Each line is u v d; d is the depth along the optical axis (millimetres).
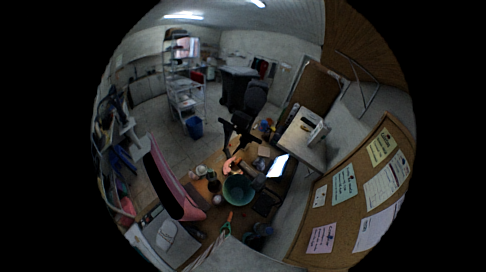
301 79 781
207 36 2782
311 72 697
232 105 2408
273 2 679
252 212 500
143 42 961
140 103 1921
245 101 245
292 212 375
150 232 187
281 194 622
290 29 1648
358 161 189
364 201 102
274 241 291
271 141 915
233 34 2924
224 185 504
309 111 816
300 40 2038
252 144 902
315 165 355
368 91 234
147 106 1933
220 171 643
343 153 296
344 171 229
